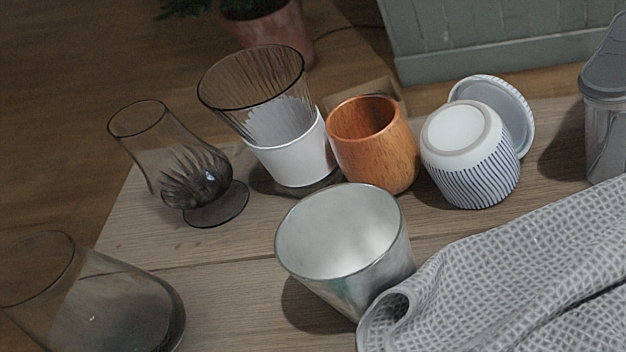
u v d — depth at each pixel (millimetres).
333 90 1952
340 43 2126
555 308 350
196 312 437
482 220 452
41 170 1917
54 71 2309
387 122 469
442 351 369
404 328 373
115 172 1852
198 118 1967
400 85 1914
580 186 458
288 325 418
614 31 399
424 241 447
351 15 2238
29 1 2757
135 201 526
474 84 436
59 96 2187
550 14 1701
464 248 420
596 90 358
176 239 489
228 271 458
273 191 507
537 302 343
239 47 2214
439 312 398
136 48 2326
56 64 2342
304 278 322
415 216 465
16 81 2305
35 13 2665
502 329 345
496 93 443
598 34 1758
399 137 425
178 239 488
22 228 1751
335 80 1986
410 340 374
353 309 365
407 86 1897
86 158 1921
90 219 1730
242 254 467
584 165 472
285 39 1875
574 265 351
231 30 1823
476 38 1761
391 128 415
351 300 349
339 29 2180
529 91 1796
